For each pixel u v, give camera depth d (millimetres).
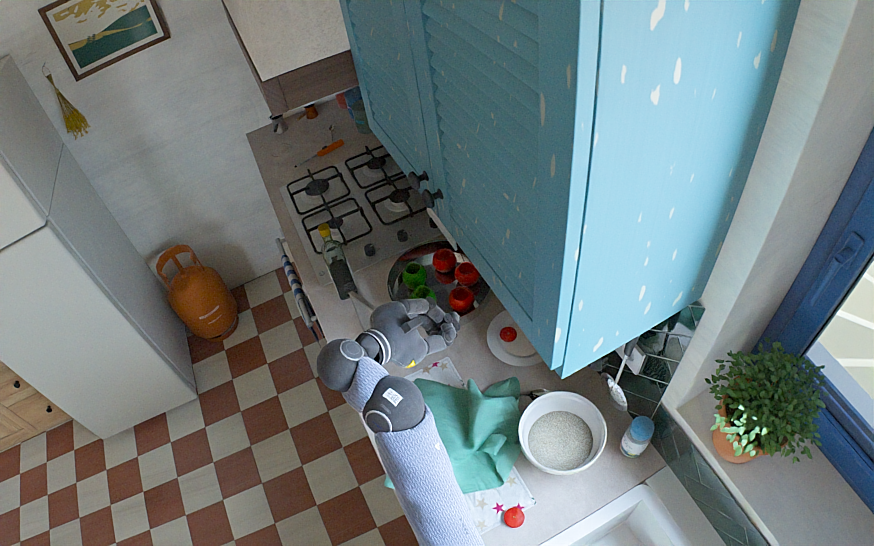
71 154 1971
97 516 2122
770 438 860
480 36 526
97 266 1868
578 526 1113
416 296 1564
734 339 916
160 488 2204
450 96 667
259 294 2913
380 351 777
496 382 1388
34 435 2445
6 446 2393
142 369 2170
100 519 2112
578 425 1234
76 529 2081
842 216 711
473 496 1196
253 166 2508
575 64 387
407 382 727
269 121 2384
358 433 2299
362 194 1946
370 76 1023
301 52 1052
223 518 2091
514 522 1132
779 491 897
